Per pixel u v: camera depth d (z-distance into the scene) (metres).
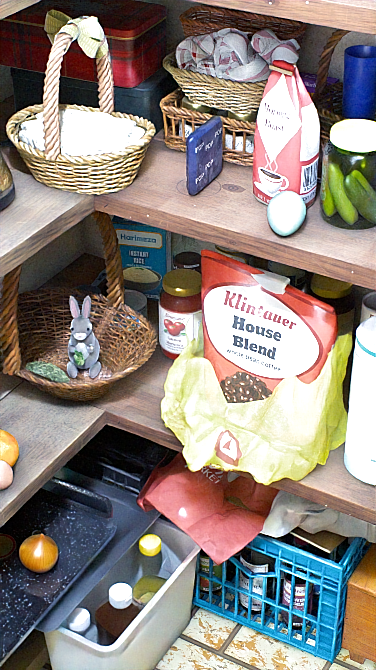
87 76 2.001
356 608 2.204
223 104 1.944
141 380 2.203
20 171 1.933
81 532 2.228
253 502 2.232
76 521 2.254
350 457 1.955
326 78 1.931
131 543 2.224
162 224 1.828
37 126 1.902
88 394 2.136
